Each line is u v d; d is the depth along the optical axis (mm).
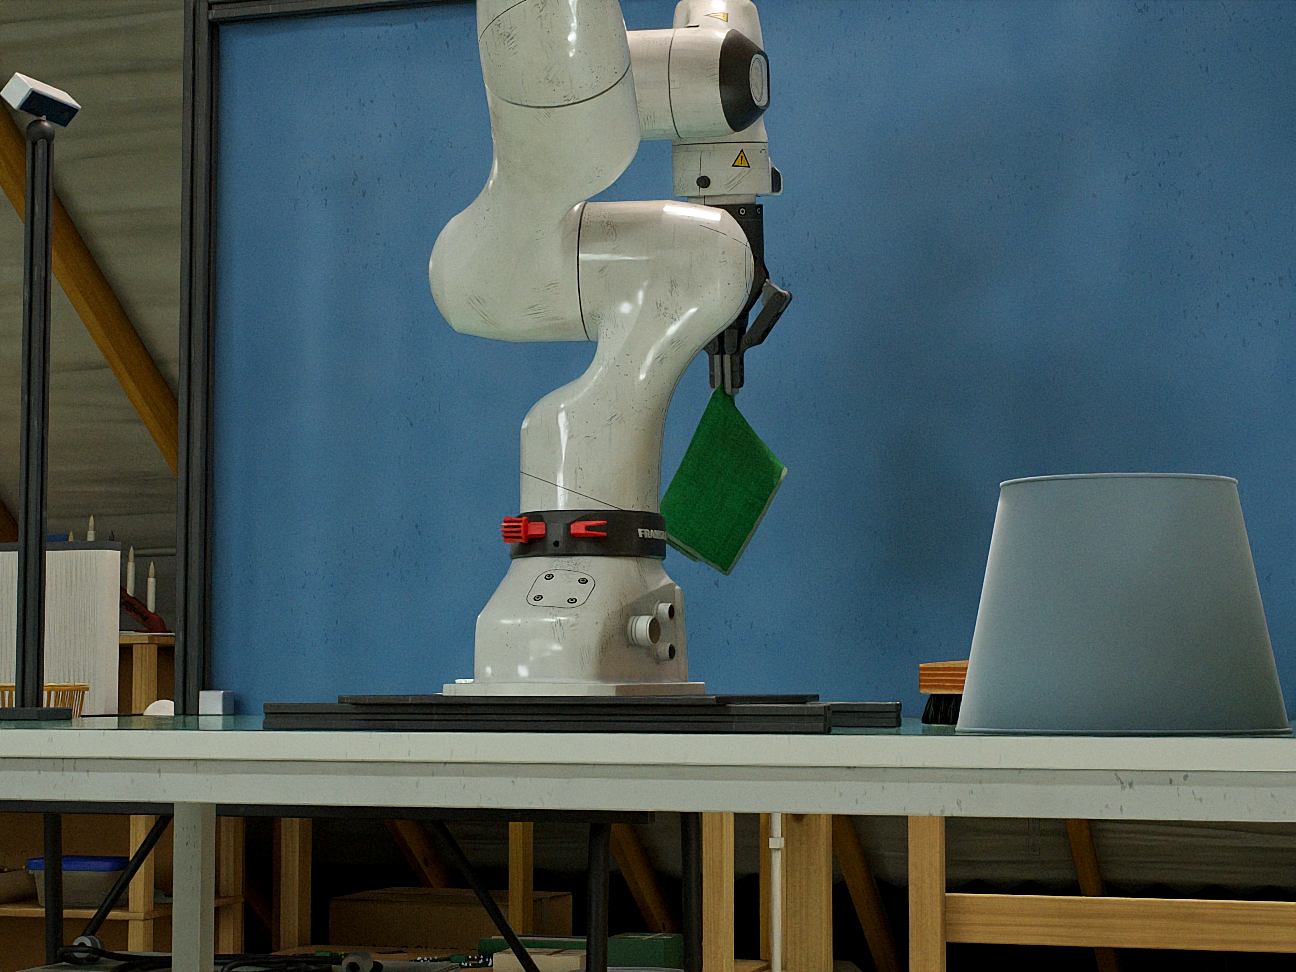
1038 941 3404
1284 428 2400
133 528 5869
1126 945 3368
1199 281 2440
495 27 1772
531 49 1767
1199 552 1746
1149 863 6251
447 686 1829
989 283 2504
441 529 2672
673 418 2593
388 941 6028
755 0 2608
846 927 6723
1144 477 1752
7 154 4822
